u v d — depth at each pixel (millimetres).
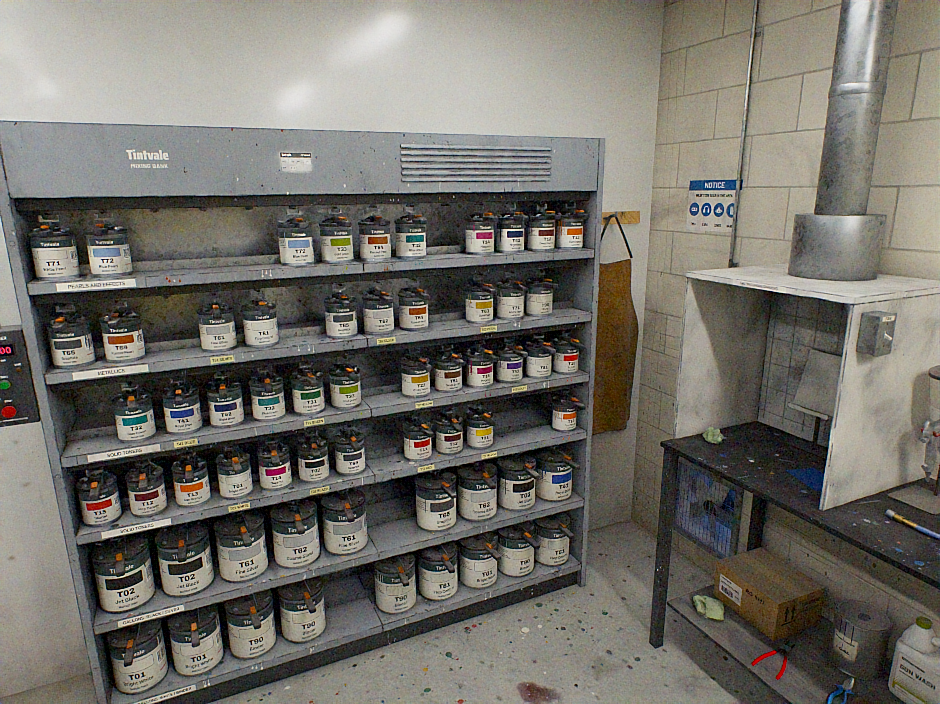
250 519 2280
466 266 2354
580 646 2559
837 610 2148
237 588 2210
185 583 2152
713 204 2738
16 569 2252
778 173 2431
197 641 2123
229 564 2220
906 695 1987
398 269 2190
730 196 2651
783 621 2266
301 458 2256
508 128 2675
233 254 2309
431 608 2602
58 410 1932
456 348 2799
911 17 1945
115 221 2125
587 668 2441
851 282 1922
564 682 2373
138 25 2036
